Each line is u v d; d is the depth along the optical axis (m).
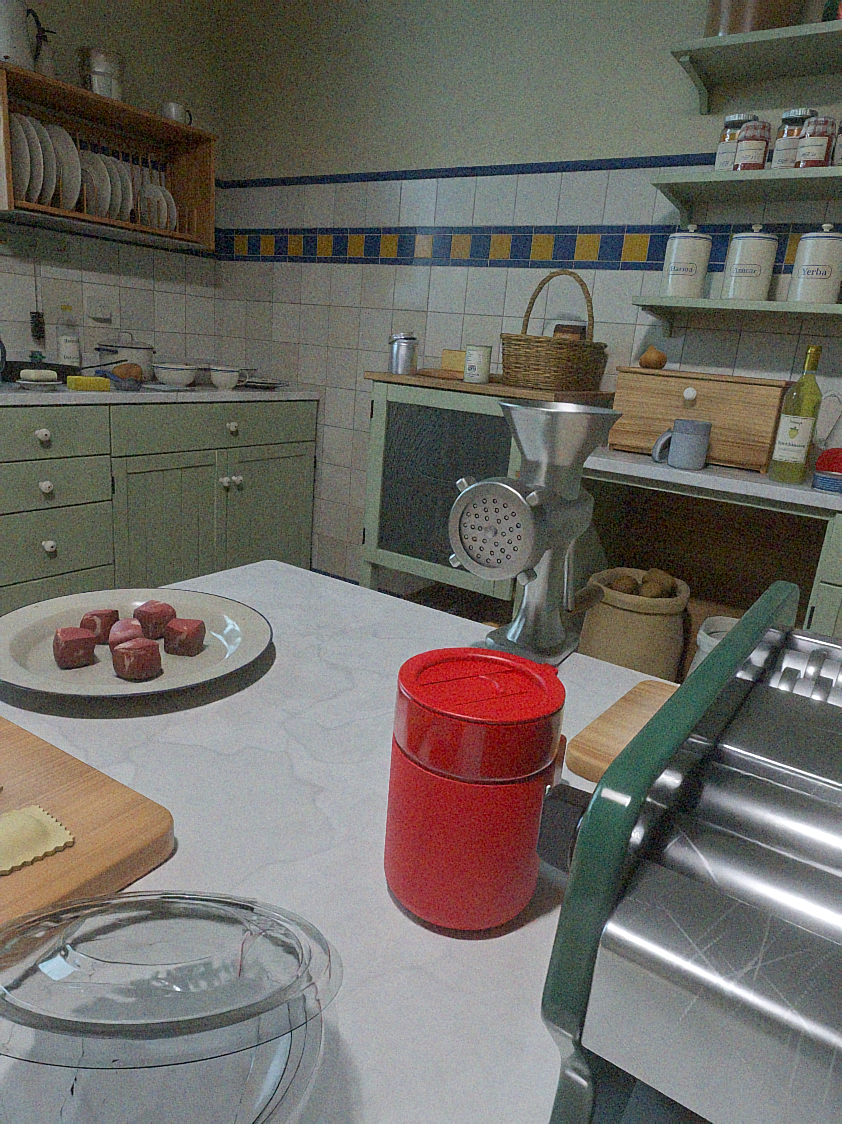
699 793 0.226
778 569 2.138
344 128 2.705
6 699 0.558
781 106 1.954
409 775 0.358
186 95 2.851
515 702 0.361
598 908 0.175
